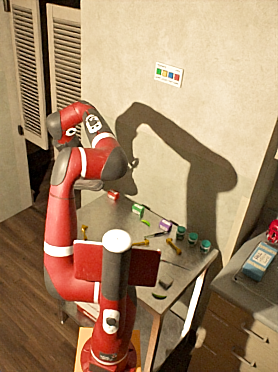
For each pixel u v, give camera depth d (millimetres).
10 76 2614
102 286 1045
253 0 1281
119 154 1123
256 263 1629
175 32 1536
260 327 1533
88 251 1017
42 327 2341
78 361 1285
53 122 1405
